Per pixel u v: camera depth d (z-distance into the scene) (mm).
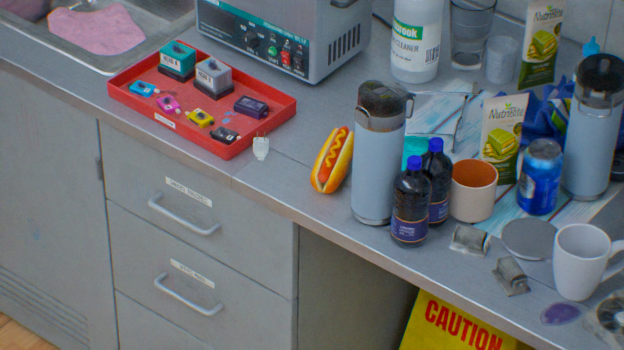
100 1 3187
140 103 2562
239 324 2681
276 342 2633
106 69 2681
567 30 2670
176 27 2799
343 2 2590
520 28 2722
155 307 2842
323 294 2627
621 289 2205
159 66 2665
